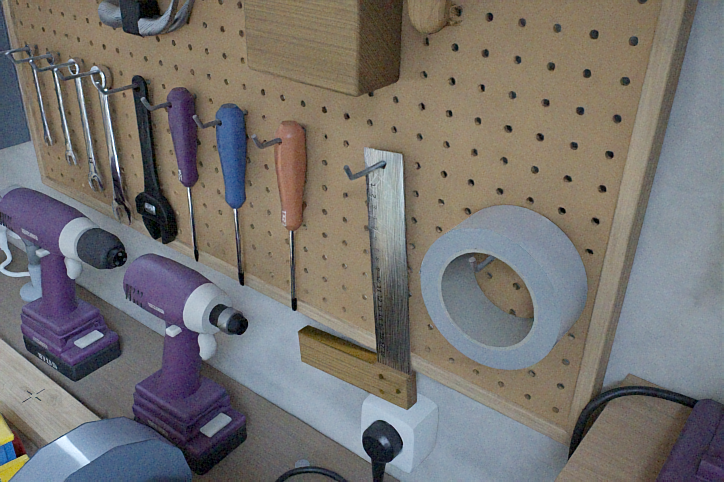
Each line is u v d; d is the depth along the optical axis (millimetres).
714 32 420
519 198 519
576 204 492
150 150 773
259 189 704
